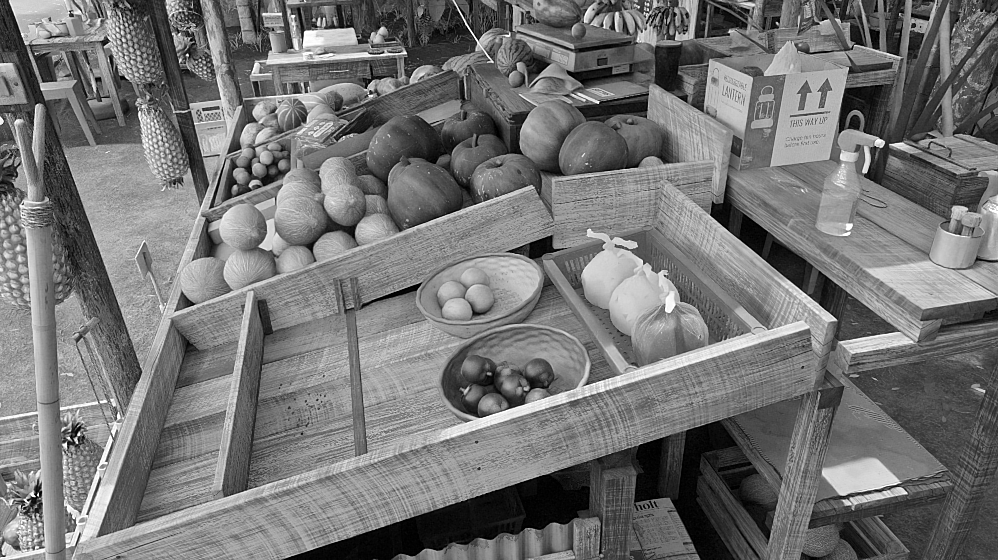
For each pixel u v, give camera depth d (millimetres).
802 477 1439
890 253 1470
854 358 1313
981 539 2052
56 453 1039
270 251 2037
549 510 2184
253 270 1793
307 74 4577
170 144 2428
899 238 1533
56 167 1325
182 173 2482
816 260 1577
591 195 1831
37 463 1904
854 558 1875
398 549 1935
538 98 2258
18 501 1510
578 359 1435
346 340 1717
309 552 2074
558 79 2348
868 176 3474
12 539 1718
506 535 1377
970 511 1623
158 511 1337
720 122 1963
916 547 2032
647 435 1285
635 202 1870
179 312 1744
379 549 2074
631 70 2480
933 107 3434
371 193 2095
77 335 1398
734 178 1859
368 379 1568
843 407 1847
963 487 1601
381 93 3043
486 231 1814
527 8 5728
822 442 1401
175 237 4005
